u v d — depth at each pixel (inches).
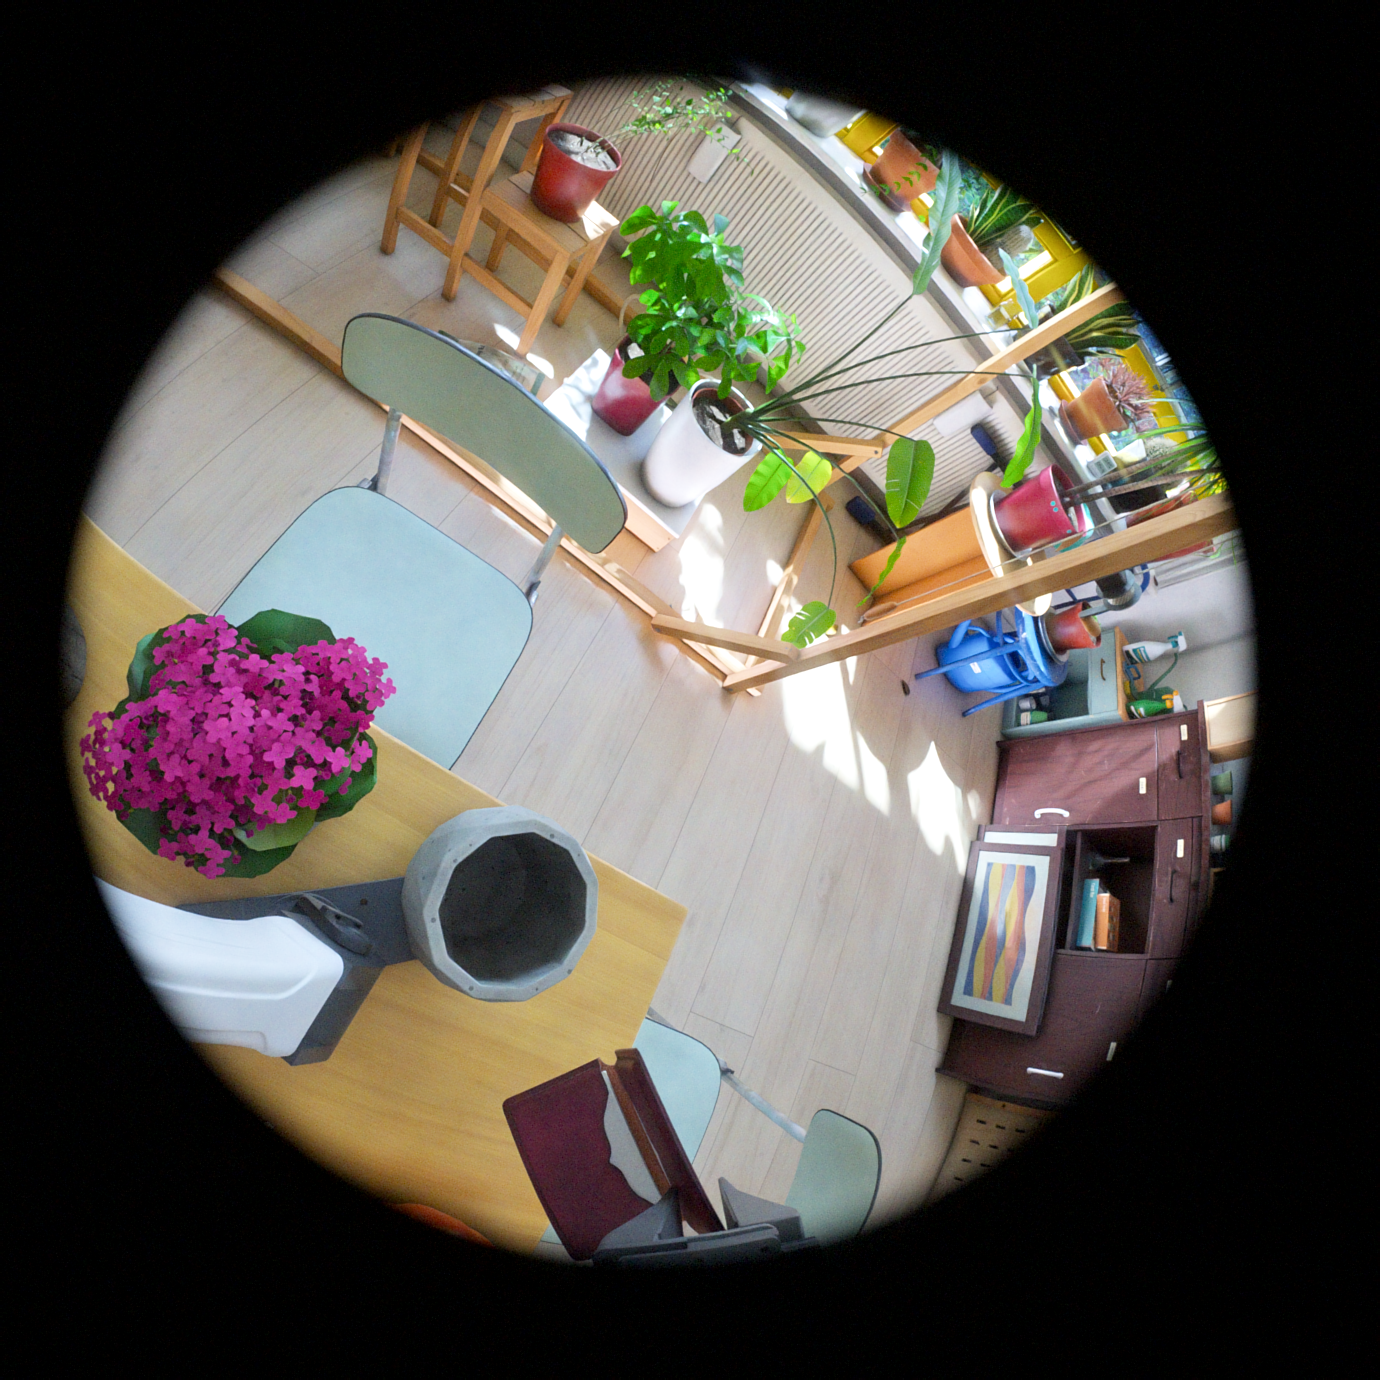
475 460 52.18
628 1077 8.77
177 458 39.30
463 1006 16.99
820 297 64.24
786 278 63.99
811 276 62.52
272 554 26.68
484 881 17.32
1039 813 79.67
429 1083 15.78
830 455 87.66
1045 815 78.62
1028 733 92.63
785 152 53.44
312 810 11.18
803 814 65.76
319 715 10.26
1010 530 60.78
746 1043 54.22
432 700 29.51
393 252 54.37
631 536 62.13
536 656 52.59
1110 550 29.41
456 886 16.83
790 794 65.42
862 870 68.88
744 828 60.65
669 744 58.13
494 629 32.23
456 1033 16.64
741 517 72.58
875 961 66.50
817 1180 23.91
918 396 69.34
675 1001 51.40
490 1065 16.88
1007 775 88.65
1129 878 72.86
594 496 24.16
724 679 64.30
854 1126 23.82
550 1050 18.01
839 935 64.31
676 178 58.56
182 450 39.62
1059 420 62.50
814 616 60.07
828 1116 25.19
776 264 63.05
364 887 16.07
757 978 56.85
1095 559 30.18
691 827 57.10
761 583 71.54
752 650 54.77
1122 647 84.63
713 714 62.20
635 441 58.65
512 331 60.30
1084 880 70.71
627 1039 19.52
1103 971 58.37
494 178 64.95
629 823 53.51
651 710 57.96
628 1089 9.17
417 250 56.07
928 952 72.26
